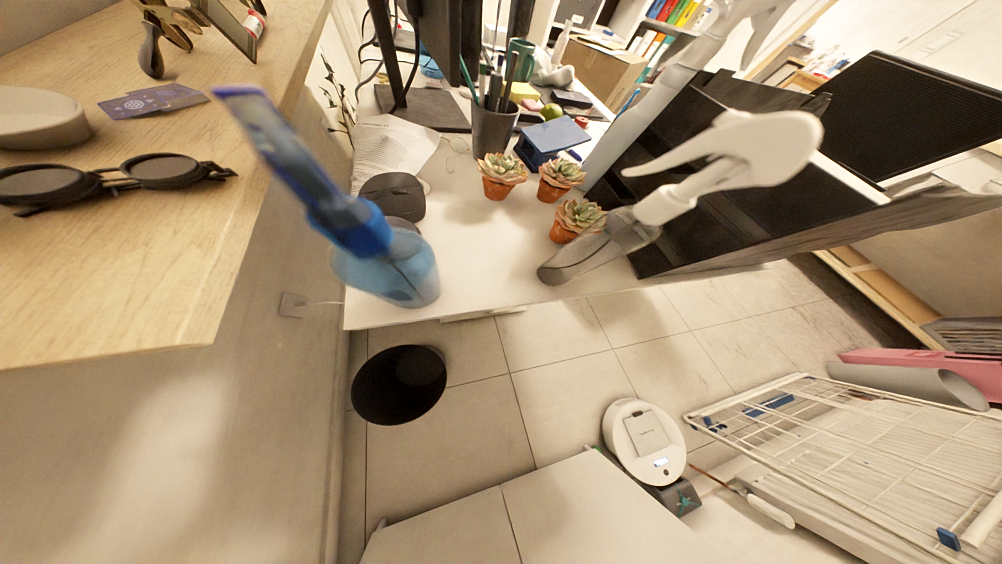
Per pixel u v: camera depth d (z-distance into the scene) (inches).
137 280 5.47
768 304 52.16
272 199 21.94
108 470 9.38
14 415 7.67
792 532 22.17
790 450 29.37
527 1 22.63
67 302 4.98
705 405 36.09
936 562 16.55
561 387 33.29
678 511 25.08
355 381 20.00
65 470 8.41
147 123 8.22
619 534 16.92
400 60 21.18
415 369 30.72
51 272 5.22
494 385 31.68
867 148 20.70
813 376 40.79
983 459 23.75
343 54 56.59
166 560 10.54
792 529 22.44
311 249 26.92
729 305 49.48
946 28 46.84
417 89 17.97
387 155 12.65
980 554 16.58
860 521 19.90
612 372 36.05
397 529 20.74
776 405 38.27
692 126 8.26
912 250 54.36
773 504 23.81
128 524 9.63
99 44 10.19
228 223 6.76
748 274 56.83
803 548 20.73
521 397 31.52
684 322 44.45
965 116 16.88
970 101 16.55
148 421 10.79
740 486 28.20
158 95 8.55
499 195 12.39
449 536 19.13
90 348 4.65
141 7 9.23
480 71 9.53
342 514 22.60
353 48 59.16
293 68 12.39
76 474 8.62
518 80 22.61
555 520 18.97
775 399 35.81
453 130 16.02
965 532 16.38
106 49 10.09
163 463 11.04
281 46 13.51
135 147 7.55
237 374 15.42
